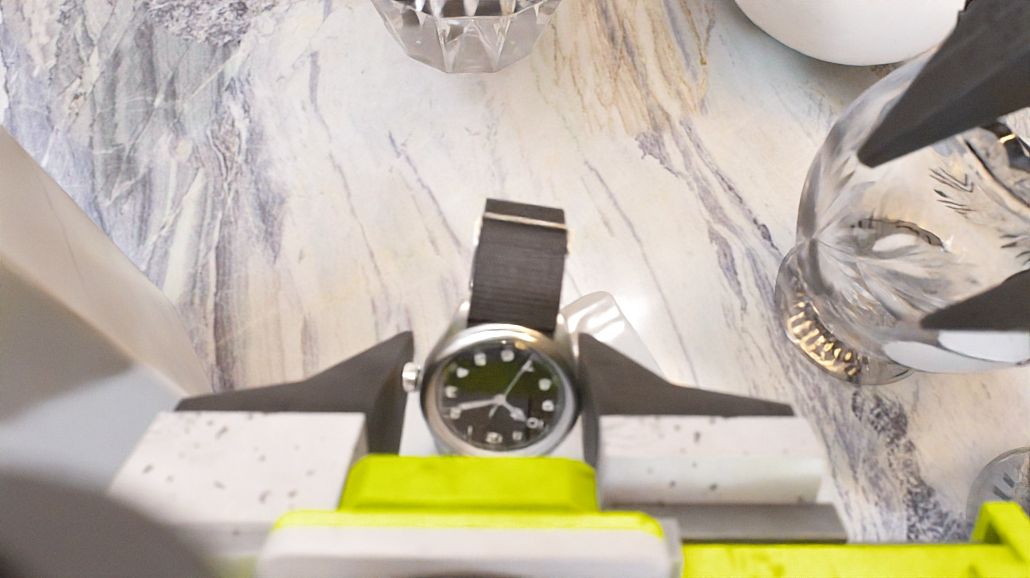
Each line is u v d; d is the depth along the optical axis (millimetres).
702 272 354
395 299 341
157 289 312
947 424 332
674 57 399
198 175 360
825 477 321
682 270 354
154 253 344
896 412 333
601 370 170
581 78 391
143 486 124
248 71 383
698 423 139
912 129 150
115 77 378
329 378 163
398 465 111
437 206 360
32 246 181
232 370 326
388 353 182
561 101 385
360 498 105
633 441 135
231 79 381
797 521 131
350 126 374
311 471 128
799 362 339
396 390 176
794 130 386
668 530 118
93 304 206
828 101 394
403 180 364
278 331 333
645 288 349
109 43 386
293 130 372
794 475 133
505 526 103
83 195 353
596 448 147
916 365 272
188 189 357
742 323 345
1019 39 132
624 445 134
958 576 122
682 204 367
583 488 109
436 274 347
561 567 99
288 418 140
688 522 131
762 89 395
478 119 379
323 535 101
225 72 382
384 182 363
